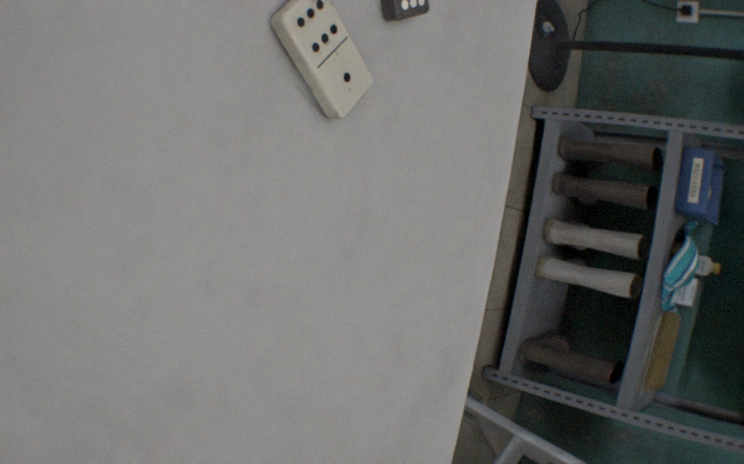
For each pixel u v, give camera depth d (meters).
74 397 0.161
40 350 0.151
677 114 1.923
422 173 0.279
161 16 0.167
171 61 0.173
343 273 0.249
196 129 0.185
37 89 0.140
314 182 0.228
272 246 0.217
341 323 0.252
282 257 0.222
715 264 1.741
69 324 0.158
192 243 0.190
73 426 0.161
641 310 1.626
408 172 0.271
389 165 0.260
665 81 1.957
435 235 0.295
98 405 0.168
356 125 0.241
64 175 0.152
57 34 0.142
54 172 0.149
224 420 0.210
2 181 0.137
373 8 0.237
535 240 1.863
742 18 1.775
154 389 0.185
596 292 2.061
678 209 1.611
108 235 0.166
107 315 0.168
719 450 1.700
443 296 0.309
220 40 0.185
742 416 1.664
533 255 1.862
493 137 0.323
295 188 0.222
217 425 0.207
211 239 0.196
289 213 0.221
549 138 1.863
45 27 0.138
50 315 0.153
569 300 2.123
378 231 0.262
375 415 0.280
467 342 0.335
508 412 2.151
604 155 1.775
